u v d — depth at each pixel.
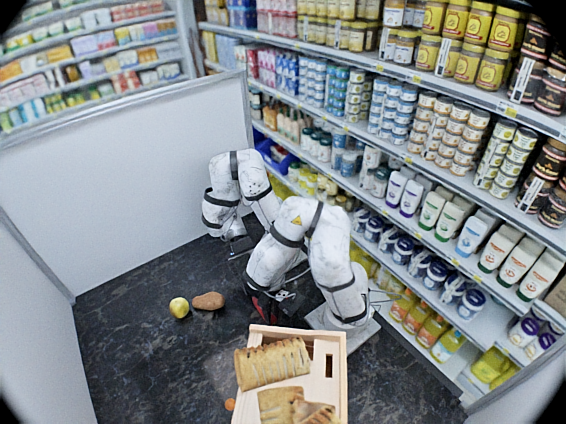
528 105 0.754
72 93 3.163
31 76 2.817
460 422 0.694
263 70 1.854
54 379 0.638
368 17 1.145
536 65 0.672
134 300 1.041
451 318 1.293
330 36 1.264
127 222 1.032
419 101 1.045
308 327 0.941
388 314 1.723
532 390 0.426
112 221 0.994
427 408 0.733
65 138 0.767
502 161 0.931
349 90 1.312
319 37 1.324
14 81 2.589
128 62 3.194
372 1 1.097
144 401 0.779
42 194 0.804
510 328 1.241
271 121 2.031
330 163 1.668
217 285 1.080
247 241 0.905
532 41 0.644
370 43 1.201
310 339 0.638
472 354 1.494
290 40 1.476
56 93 2.996
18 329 0.592
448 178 1.045
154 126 0.907
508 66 0.800
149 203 1.045
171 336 0.933
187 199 1.134
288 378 0.568
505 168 0.866
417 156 1.148
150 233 1.117
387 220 1.626
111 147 0.861
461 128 0.959
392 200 1.369
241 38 2.091
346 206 1.835
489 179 0.937
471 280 1.295
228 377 0.831
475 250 1.147
